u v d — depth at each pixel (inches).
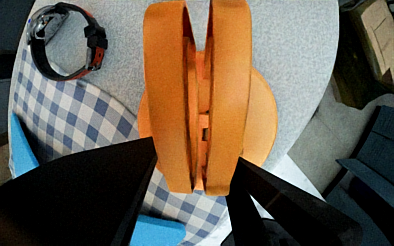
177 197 6.32
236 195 2.74
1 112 25.45
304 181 12.64
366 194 30.65
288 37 4.37
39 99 5.51
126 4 4.37
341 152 40.78
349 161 35.50
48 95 5.43
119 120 5.50
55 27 4.26
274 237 13.37
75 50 4.88
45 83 5.27
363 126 37.48
